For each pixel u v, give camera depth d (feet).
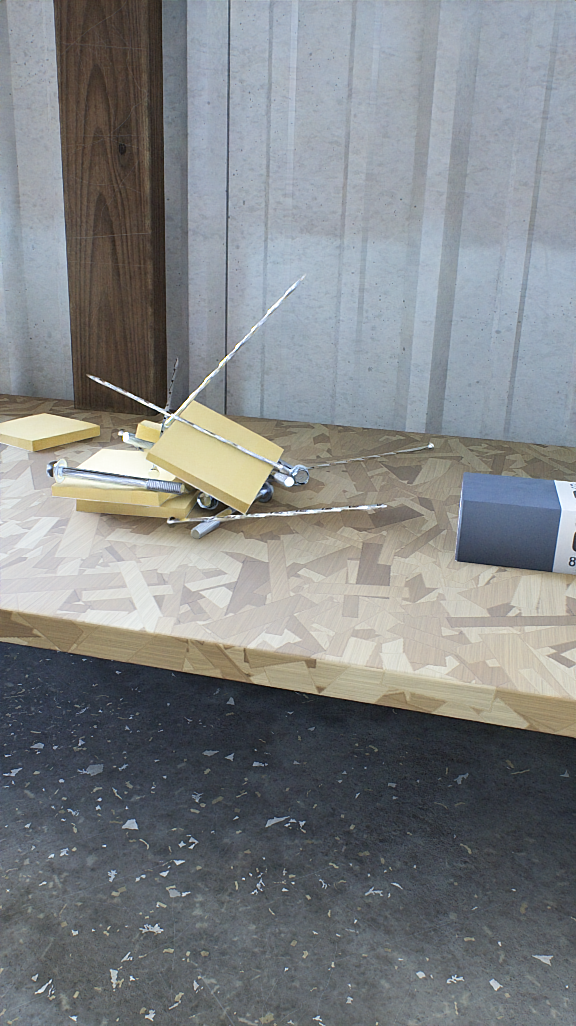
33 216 2.900
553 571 1.645
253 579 1.568
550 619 1.452
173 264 2.830
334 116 2.557
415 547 1.747
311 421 2.882
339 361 2.780
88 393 2.803
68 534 1.750
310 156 2.611
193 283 2.769
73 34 2.448
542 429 2.696
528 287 2.573
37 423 2.510
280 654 1.312
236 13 2.535
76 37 2.449
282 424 2.725
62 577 1.547
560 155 2.438
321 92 2.545
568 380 2.629
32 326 3.033
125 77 2.450
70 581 1.532
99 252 2.638
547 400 2.664
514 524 1.631
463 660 1.306
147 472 1.878
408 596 1.520
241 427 2.014
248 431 2.014
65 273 2.924
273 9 2.496
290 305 2.774
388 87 2.495
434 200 2.504
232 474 1.877
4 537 1.723
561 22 2.334
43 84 2.748
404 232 2.612
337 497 2.039
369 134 2.540
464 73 2.397
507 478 1.782
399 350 2.730
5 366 3.042
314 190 2.640
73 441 2.436
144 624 1.383
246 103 2.609
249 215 2.715
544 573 1.641
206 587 1.527
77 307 2.715
